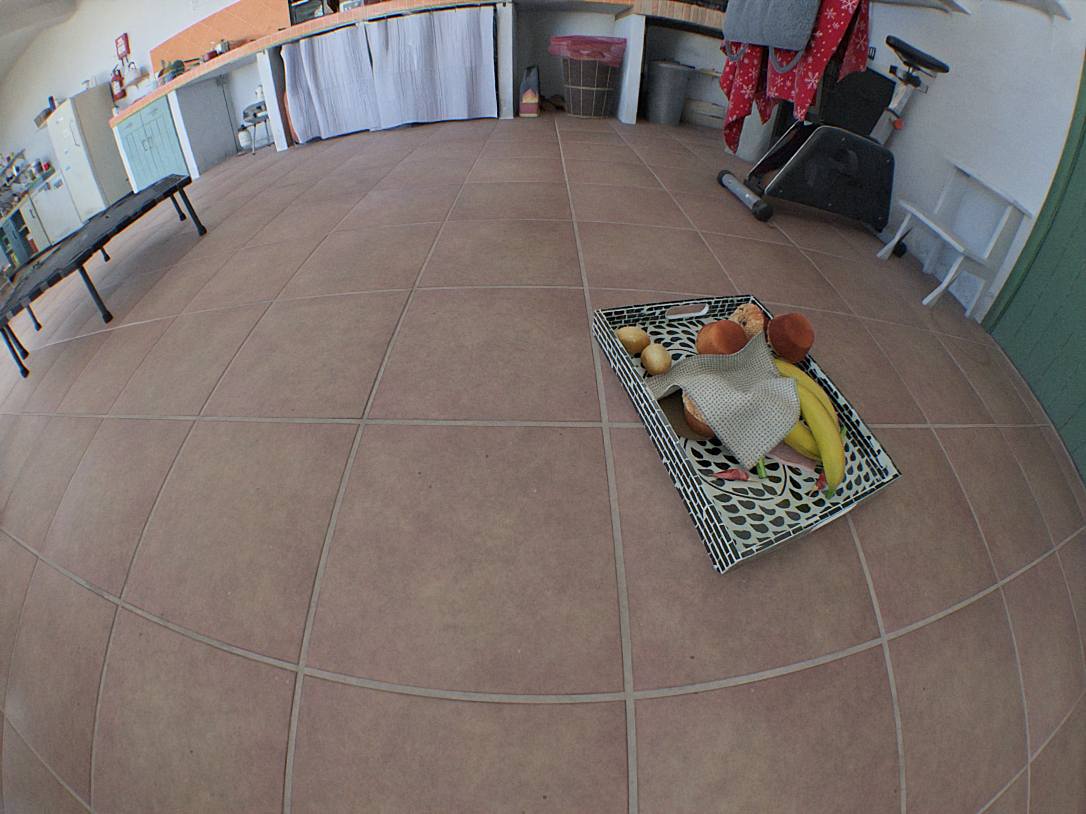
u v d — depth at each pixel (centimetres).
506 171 135.7
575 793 28.2
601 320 65.4
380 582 42.5
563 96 264.1
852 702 30.6
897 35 79.3
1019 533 39.8
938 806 16.6
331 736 30.4
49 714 18.1
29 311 82.2
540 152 156.6
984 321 86.9
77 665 26.0
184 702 28.8
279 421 57.7
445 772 29.3
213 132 221.8
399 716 32.8
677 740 31.2
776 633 37.8
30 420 56.0
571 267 86.3
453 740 31.6
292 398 60.7
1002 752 16.6
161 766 22.1
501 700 34.7
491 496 50.2
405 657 37.1
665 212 111.7
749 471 51.7
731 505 48.4
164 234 132.5
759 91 110.0
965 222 87.3
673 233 101.2
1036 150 40.7
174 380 64.2
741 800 25.8
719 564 42.5
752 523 46.6
